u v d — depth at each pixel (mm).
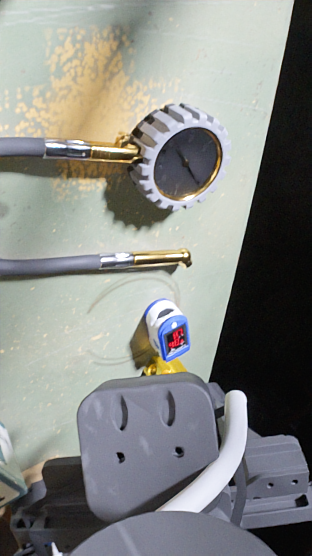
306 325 2574
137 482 138
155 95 277
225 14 266
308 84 1439
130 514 137
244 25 277
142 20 242
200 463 137
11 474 331
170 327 381
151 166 273
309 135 1596
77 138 267
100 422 140
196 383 141
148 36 250
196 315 448
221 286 440
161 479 137
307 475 193
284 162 1613
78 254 322
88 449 140
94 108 261
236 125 326
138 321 405
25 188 269
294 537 4044
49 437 444
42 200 281
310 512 193
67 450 477
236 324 2130
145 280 377
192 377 152
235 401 162
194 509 125
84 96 253
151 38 252
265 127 343
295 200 1787
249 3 269
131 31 243
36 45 222
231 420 152
